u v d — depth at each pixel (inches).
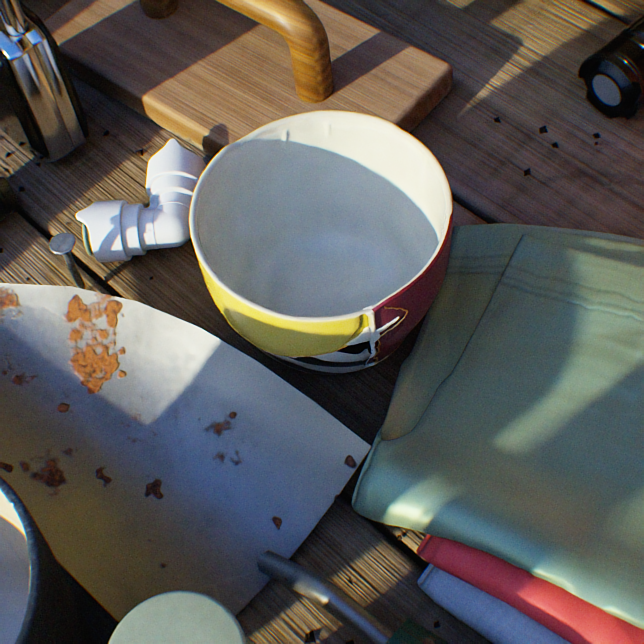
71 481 15.22
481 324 16.11
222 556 14.99
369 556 15.04
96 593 13.93
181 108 18.82
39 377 16.15
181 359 15.84
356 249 17.42
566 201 17.86
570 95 19.04
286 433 15.27
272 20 17.58
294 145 16.42
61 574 12.73
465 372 15.66
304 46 17.62
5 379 16.06
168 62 19.43
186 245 18.08
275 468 15.30
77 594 15.13
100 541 14.68
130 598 14.10
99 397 16.01
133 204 17.60
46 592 11.62
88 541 14.59
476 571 13.84
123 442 15.74
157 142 19.32
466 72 19.53
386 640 13.22
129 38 19.83
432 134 18.85
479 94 19.23
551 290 16.16
